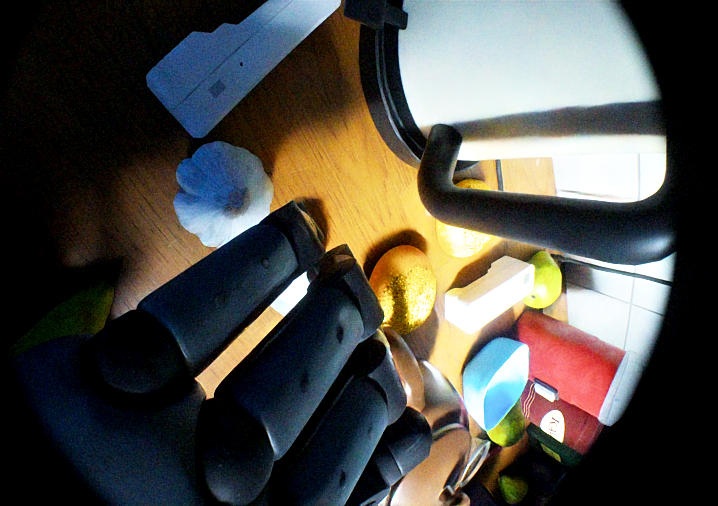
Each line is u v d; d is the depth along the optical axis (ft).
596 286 1.501
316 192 0.767
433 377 0.767
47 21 0.449
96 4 0.485
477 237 0.935
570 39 0.413
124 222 0.573
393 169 0.876
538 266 1.203
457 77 0.592
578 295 1.642
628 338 1.460
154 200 0.594
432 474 0.627
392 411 0.275
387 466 0.271
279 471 0.206
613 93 0.402
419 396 0.647
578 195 1.328
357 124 0.793
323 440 0.223
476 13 0.523
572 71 0.431
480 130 0.635
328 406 0.250
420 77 0.658
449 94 0.625
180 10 0.556
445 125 0.682
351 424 0.236
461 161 0.923
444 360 1.165
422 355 1.089
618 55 0.367
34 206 0.491
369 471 0.269
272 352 0.213
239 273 0.214
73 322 0.478
